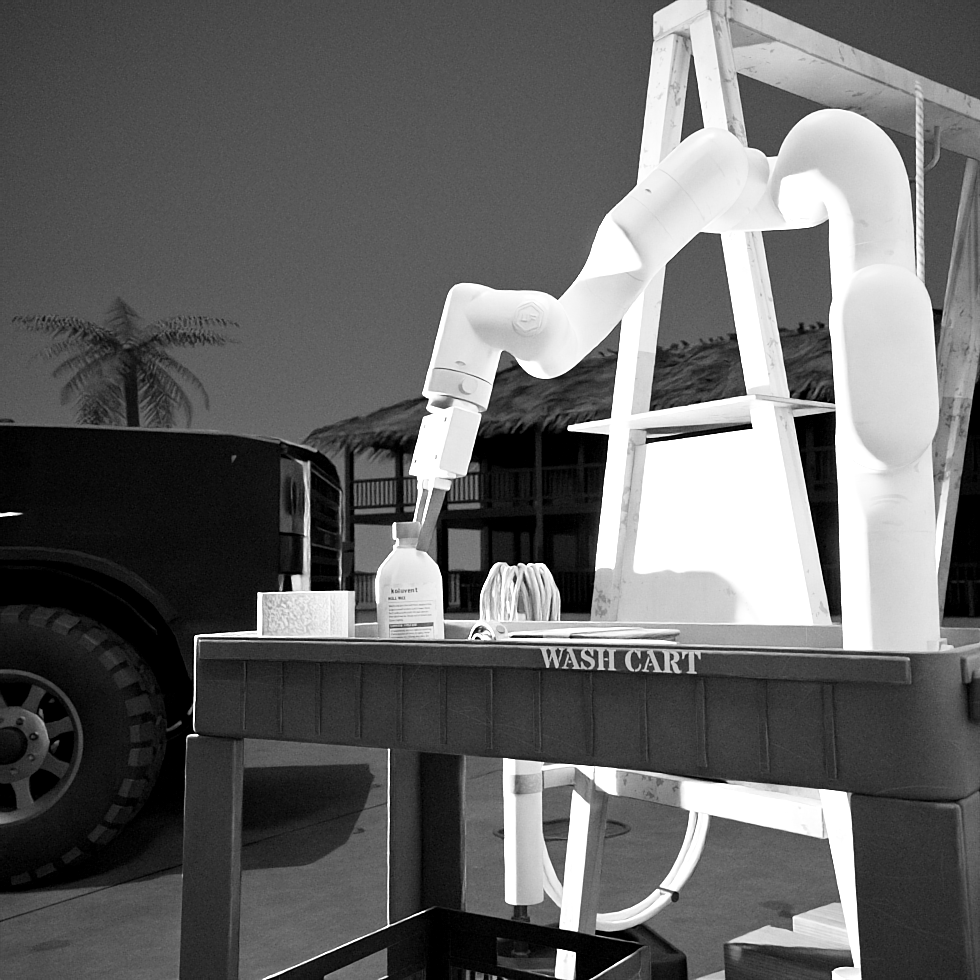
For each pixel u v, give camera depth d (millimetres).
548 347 1275
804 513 1615
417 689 1211
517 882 1837
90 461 3802
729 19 1779
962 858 923
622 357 1866
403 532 1297
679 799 1745
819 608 1584
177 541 3781
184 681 4287
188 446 3827
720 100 1727
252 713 1337
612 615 1877
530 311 1270
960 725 943
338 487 5248
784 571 1606
